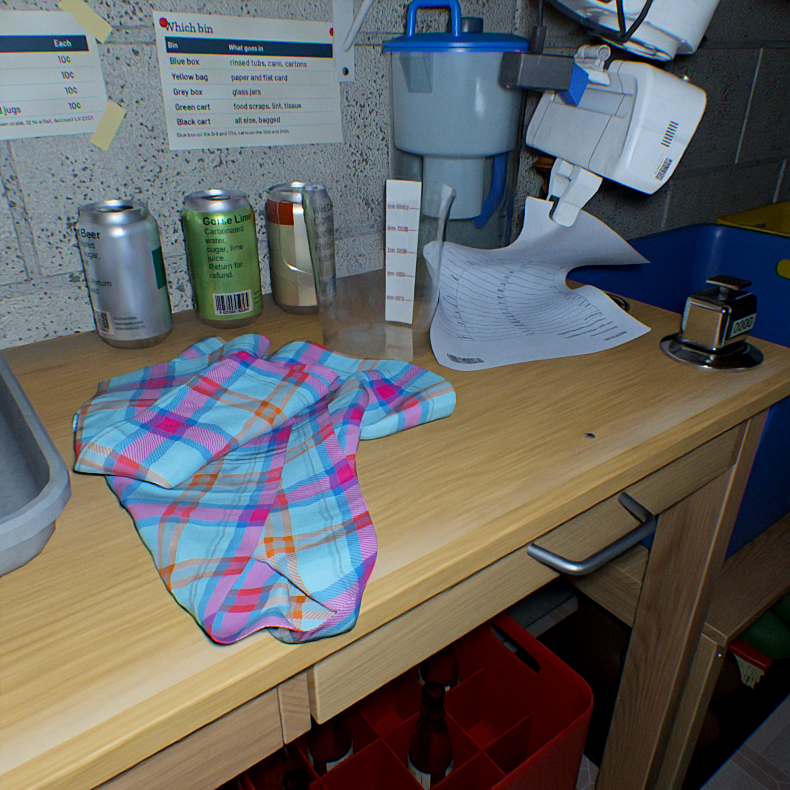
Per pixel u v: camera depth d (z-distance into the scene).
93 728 0.264
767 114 1.243
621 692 0.844
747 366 0.559
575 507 0.409
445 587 0.356
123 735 0.261
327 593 0.312
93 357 0.584
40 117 0.549
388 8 0.707
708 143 1.161
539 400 0.513
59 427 0.475
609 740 0.889
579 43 0.896
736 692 1.241
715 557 0.692
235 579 0.305
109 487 0.410
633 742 0.852
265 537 0.341
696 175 1.180
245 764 0.357
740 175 1.263
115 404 0.452
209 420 0.422
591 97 0.517
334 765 0.898
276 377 0.473
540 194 0.952
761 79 1.187
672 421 0.485
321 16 0.667
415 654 0.414
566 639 1.399
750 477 0.771
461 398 0.516
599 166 0.477
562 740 0.776
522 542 0.386
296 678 0.356
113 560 0.351
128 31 0.575
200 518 0.356
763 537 0.926
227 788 0.831
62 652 0.297
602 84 0.497
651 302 1.139
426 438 0.463
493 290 0.686
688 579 0.711
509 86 0.516
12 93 0.533
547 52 0.861
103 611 0.319
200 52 0.608
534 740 0.958
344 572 0.312
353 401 0.436
